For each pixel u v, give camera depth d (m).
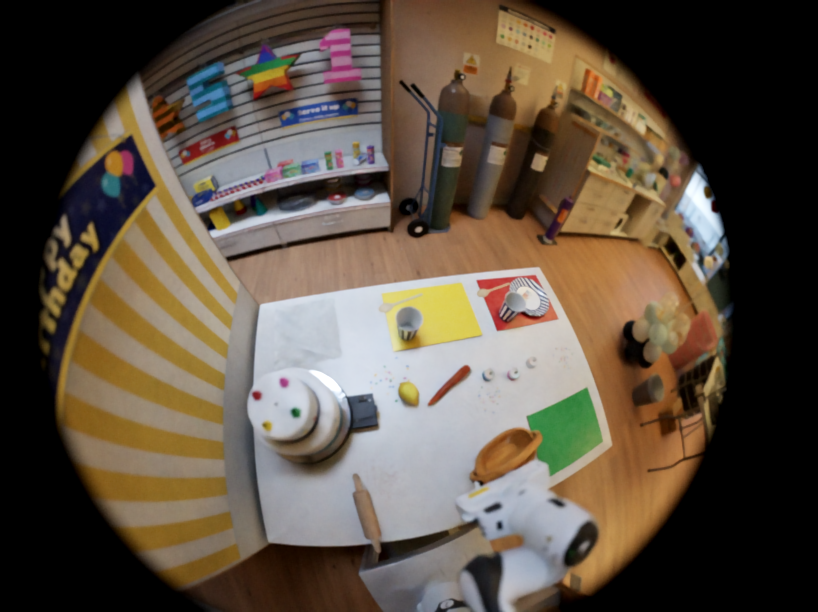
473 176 2.097
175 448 0.290
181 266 0.413
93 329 0.162
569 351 0.701
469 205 2.196
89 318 0.154
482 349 0.719
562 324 0.759
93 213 0.131
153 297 0.317
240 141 1.361
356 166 1.601
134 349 0.252
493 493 0.339
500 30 0.729
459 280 0.862
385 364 0.700
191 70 0.641
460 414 0.618
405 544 0.745
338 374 0.684
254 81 0.881
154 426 0.256
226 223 1.715
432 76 1.199
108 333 0.194
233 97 1.017
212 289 0.546
